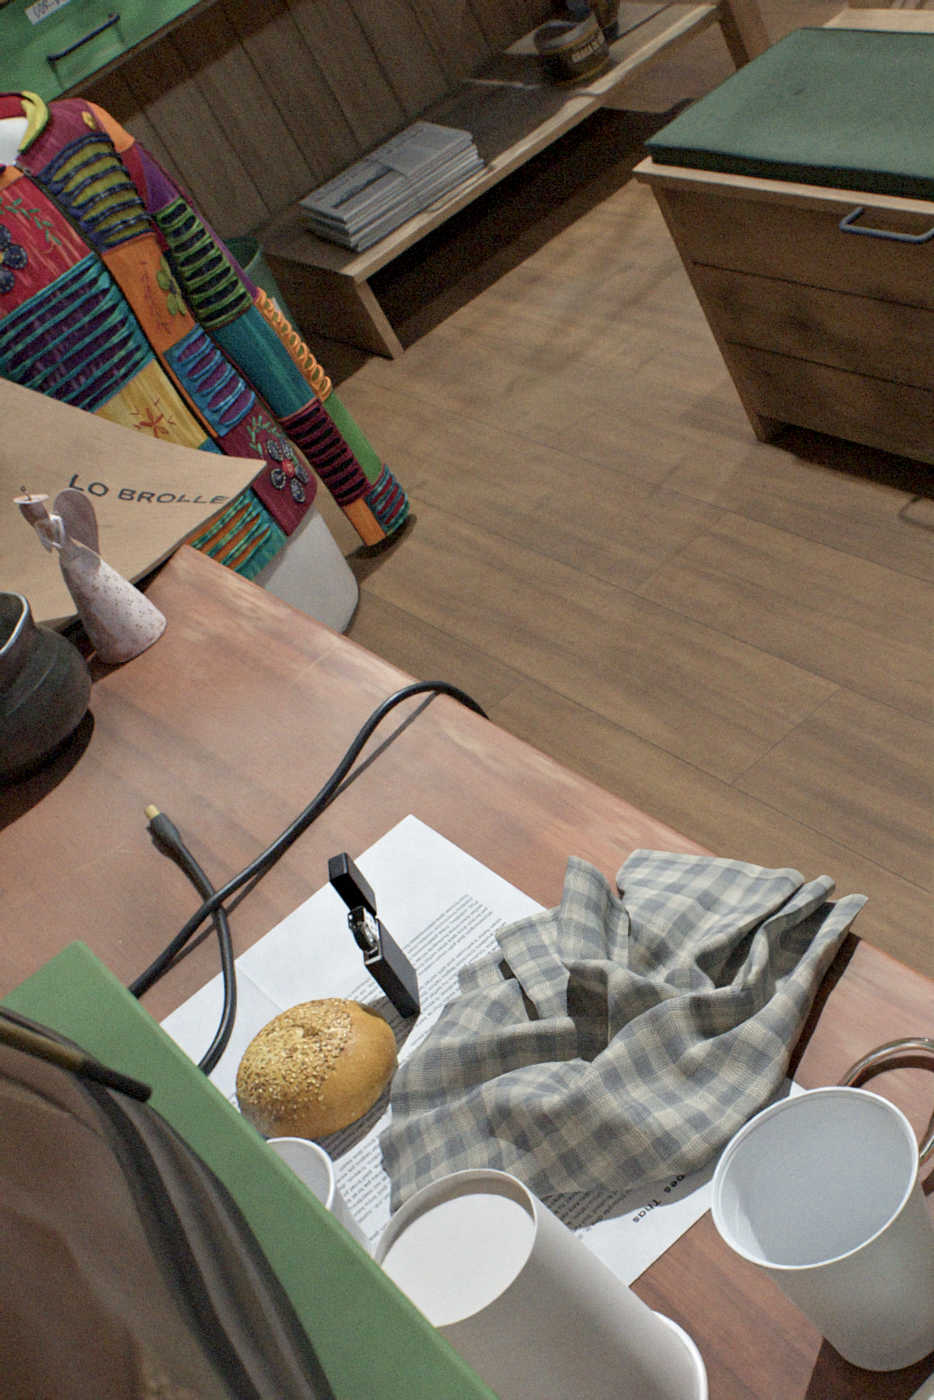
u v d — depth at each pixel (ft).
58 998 1.354
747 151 7.480
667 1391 2.102
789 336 8.128
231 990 3.042
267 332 8.901
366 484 9.449
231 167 12.160
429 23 12.582
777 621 7.884
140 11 9.678
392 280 12.320
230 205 12.244
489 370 10.752
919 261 7.037
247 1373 0.862
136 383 8.161
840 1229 2.168
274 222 12.206
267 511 8.743
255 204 12.337
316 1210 1.097
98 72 9.727
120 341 8.053
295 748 3.530
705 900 2.744
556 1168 2.427
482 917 2.950
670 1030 2.480
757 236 7.781
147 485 4.629
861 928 6.414
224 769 3.578
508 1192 2.023
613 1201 2.432
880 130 7.080
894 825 6.713
